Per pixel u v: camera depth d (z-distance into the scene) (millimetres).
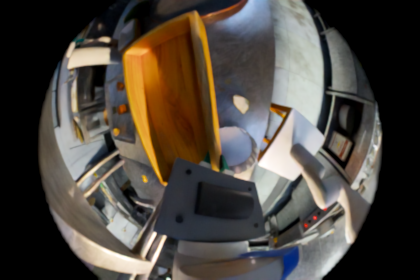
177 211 72
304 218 723
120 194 1242
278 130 421
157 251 155
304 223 696
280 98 864
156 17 129
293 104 847
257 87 215
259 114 244
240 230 79
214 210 78
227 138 290
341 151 481
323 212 483
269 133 1059
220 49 187
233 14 120
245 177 341
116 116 341
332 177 162
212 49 191
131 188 2219
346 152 402
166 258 3104
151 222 172
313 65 536
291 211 1128
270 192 1447
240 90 228
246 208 88
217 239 66
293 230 821
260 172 1310
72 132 599
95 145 1162
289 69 688
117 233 1347
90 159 1048
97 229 61
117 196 1168
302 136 376
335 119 567
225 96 243
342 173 382
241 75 210
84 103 516
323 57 392
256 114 246
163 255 3230
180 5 104
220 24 147
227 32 158
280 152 439
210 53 197
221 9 112
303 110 835
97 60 117
